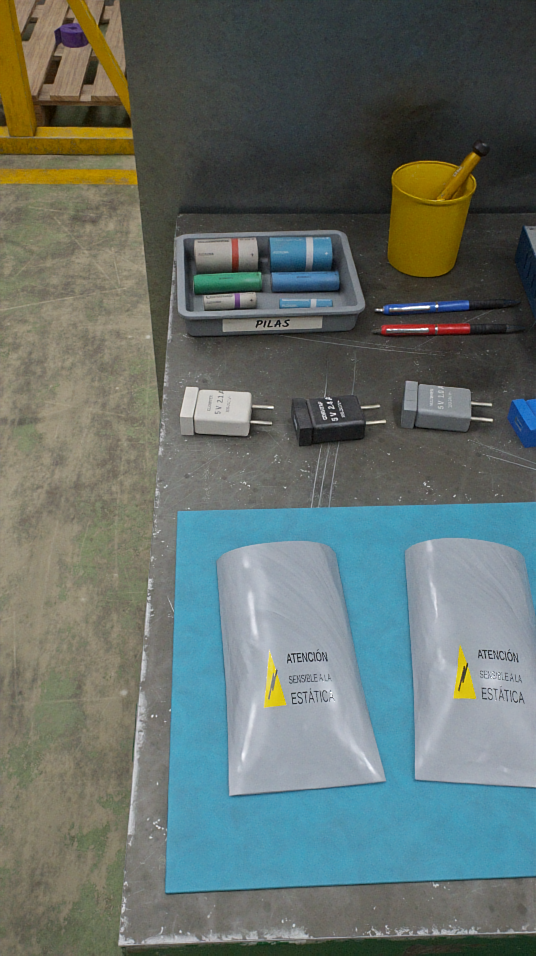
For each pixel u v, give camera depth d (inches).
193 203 37.50
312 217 37.50
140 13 32.13
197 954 18.18
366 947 18.25
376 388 29.73
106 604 66.64
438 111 35.07
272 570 23.21
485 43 33.31
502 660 21.42
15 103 111.95
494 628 22.05
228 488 26.35
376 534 25.10
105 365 86.56
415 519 25.53
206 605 23.26
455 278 34.47
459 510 25.82
